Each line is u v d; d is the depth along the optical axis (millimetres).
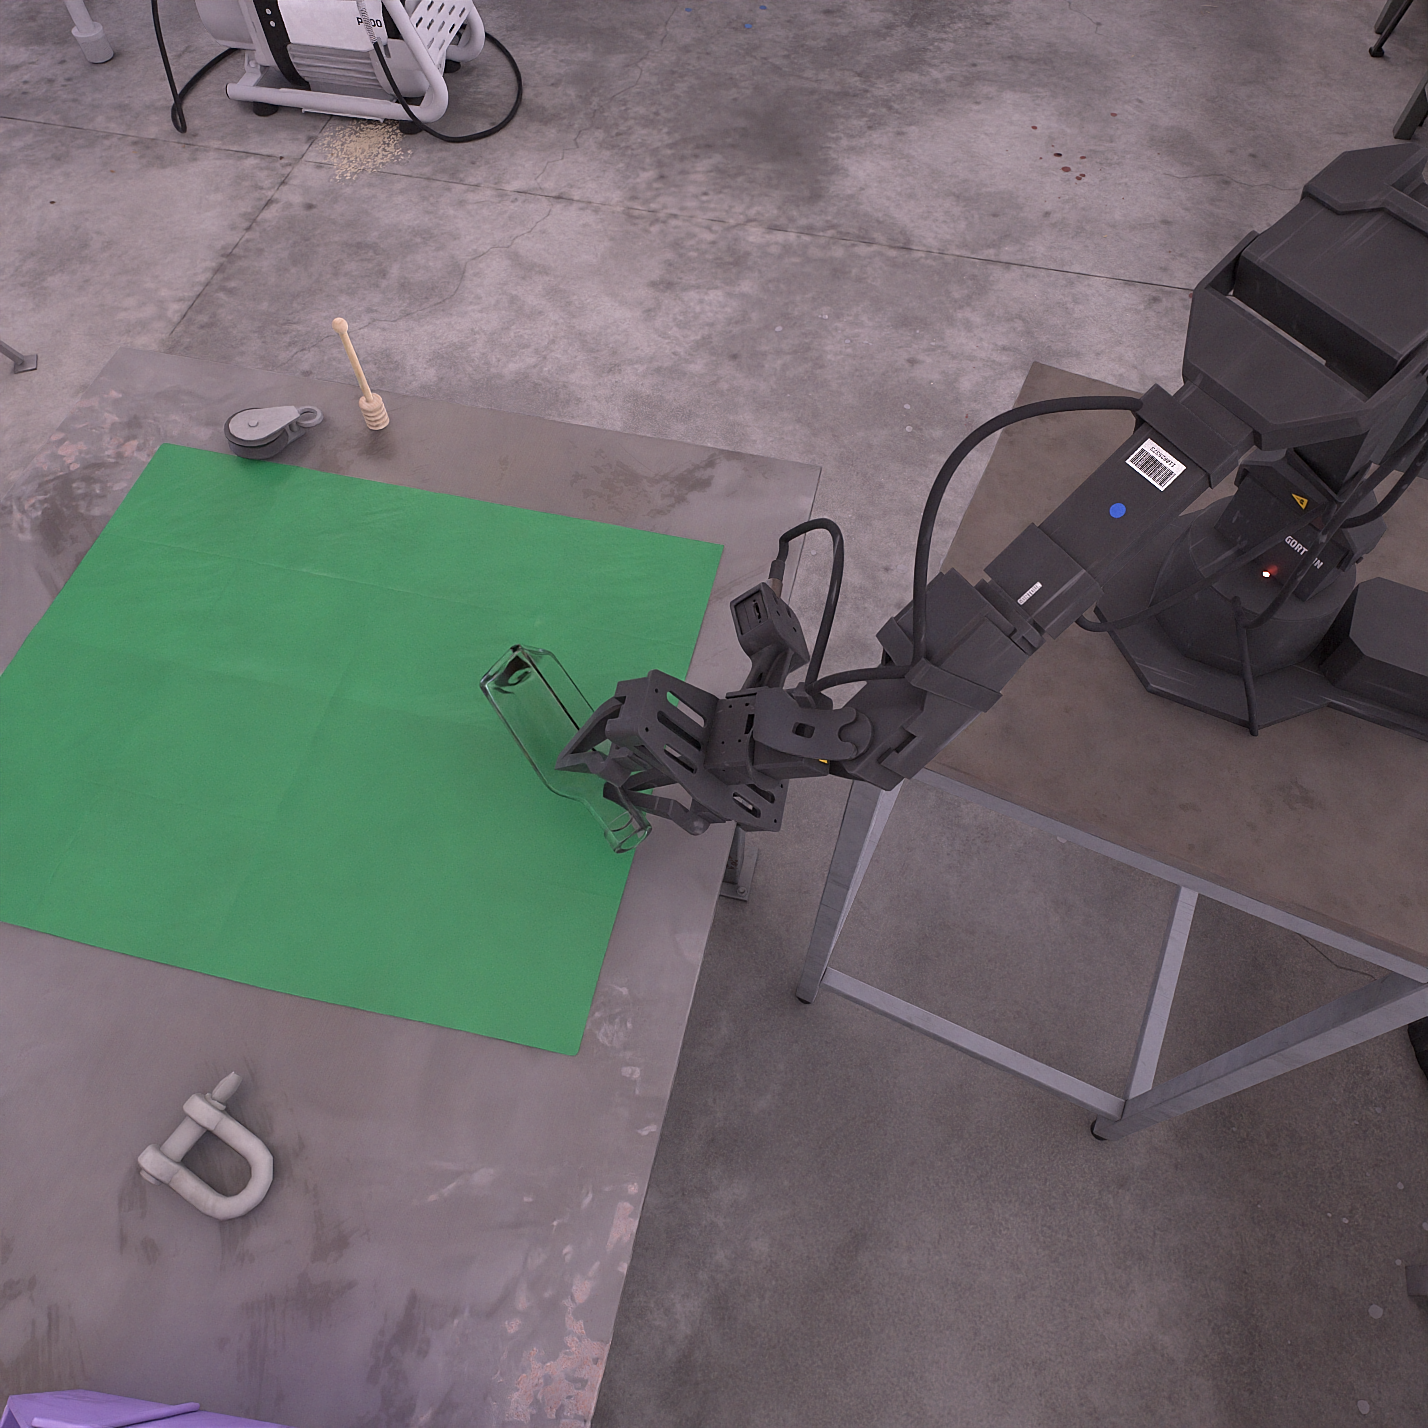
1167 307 2258
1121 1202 1358
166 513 860
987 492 916
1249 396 467
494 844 709
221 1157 609
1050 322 2233
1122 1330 1285
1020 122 2615
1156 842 746
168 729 755
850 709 533
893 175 2501
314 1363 557
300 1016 651
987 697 529
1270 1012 1484
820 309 2253
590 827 716
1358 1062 1449
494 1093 628
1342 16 2879
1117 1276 1315
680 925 682
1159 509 485
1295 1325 1288
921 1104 1420
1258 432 469
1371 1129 1404
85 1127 618
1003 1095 1426
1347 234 459
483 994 657
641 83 2704
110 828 715
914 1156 1386
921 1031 1353
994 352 2185
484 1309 570
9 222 2404
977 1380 1258
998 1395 1251
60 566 833
